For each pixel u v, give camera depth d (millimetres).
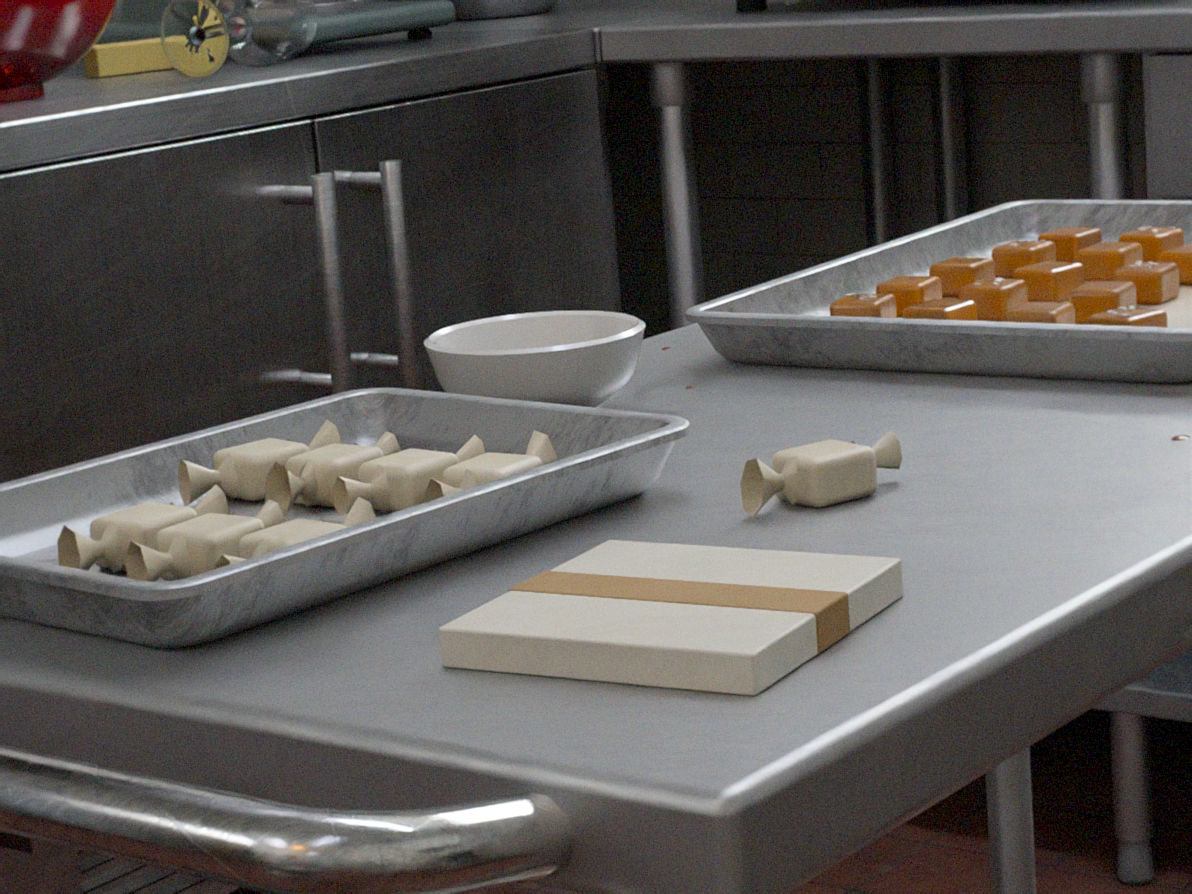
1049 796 3096
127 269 2437
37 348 2362
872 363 1146
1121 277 1232
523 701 739
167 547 873
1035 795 3103
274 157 2573
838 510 920
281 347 2599
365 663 786
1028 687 765
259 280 2569
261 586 820
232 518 884
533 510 910
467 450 973
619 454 928
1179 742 3240
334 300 2568
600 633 754
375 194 2687
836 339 1148
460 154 2784
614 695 738
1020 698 762
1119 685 811
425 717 732
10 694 813
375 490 942
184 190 2485
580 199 2945
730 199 3745
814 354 1159
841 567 802
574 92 2924
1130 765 2785
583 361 1068
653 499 956
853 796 695
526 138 2866
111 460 976
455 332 1127
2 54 2488
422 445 1042
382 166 2620
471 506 883
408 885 646
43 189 2354
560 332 1142
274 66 2737
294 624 833
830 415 1071
